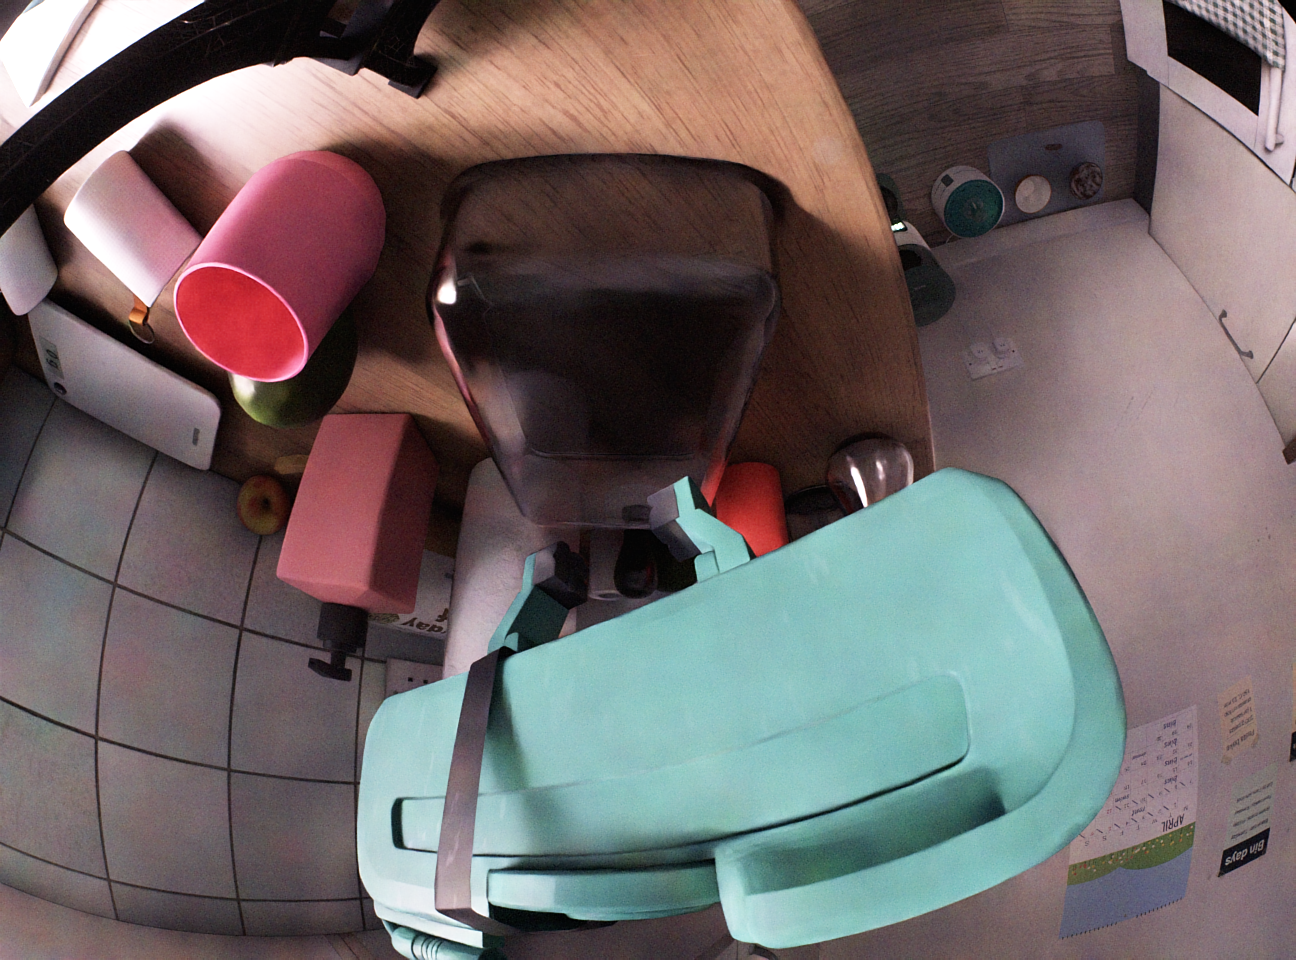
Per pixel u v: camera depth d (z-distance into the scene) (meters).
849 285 0.194
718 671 0.081
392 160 0.126
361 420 0.272
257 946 0.174
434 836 0.087
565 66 0.104
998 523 0.065
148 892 0.115
